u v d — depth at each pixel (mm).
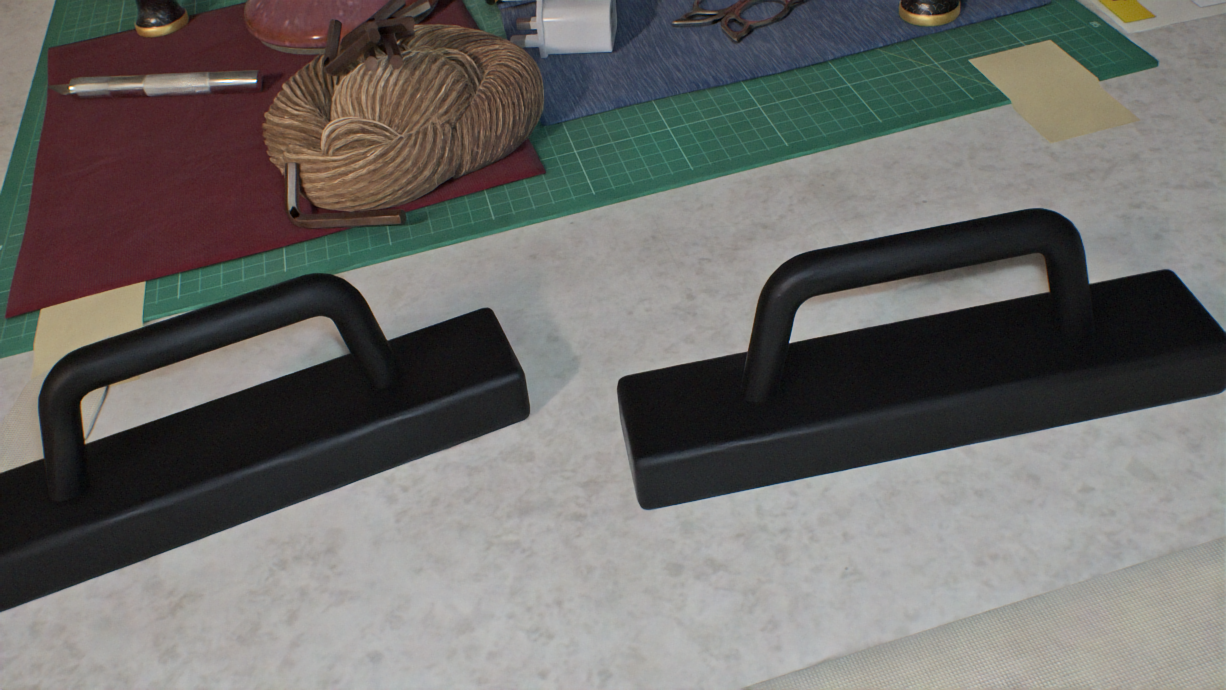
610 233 588
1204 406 457
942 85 653
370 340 469
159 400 529
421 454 480
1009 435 453
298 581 441
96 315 578
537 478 467
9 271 617
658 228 586
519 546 442
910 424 443
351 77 630
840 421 440
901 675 382
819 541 428
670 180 612
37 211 656
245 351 549
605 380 506
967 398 442
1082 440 451
